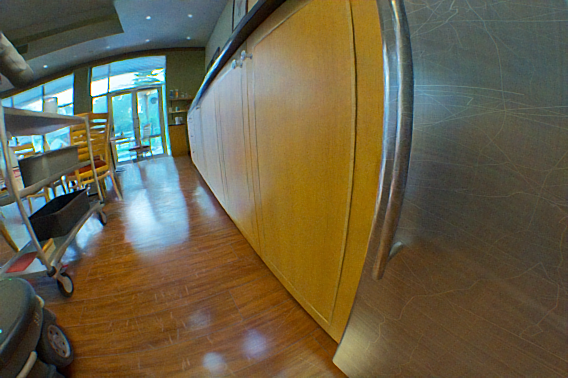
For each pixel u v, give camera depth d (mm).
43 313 171
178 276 691
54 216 481
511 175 76
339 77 227
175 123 4330
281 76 339
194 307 550
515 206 75
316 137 297
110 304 456
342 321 328
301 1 233
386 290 199
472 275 108
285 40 300
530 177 62
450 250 129
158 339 393
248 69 461
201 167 1855
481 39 63
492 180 92
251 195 622
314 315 426
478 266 104
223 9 2464
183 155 4451
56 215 490
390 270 191
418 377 144
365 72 192
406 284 173
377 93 188
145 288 590
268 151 451
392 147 167
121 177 2587
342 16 186
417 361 151
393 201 134
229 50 514
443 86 109
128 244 864
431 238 145
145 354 325
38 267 282
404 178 125
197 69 4182
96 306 415
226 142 776
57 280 339
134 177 2511
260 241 647
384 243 147
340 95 235
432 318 142
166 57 3603
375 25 157
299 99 310
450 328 121
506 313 69
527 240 64
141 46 2945
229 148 750
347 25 187
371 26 161
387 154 173
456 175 118
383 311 205
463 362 94
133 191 1818
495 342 69
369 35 169
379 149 206
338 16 191
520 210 71
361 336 247
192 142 2463
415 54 118
